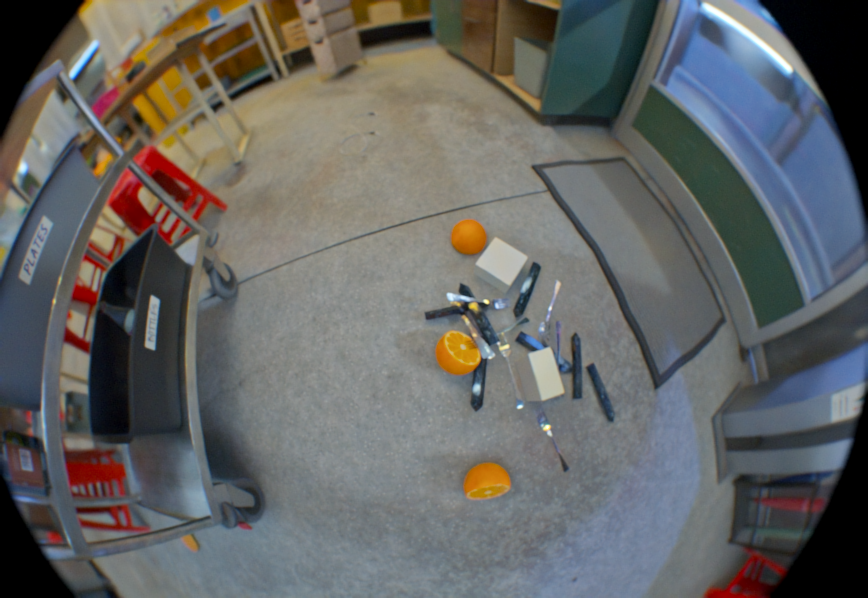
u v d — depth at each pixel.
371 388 0.596
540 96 0.841
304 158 0.936
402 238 0.736
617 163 0.812
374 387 0.596
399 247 0.726
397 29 1.628
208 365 0.642
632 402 0.518
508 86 0.929
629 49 0.471
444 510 0.479
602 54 0.529
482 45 0.881
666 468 0.426
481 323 0.578
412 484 0.508
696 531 0.289
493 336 0.565
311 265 0.730
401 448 0.541
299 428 0.568
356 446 0.548
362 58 1.442
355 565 0.426
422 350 0.619
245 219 0.842
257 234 0.803
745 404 0.337
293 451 0.547
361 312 0.665
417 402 0.577
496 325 0.627
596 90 0.706
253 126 1.169
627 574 0.309
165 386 0.359
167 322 0.413
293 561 0.424
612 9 0.319
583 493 0.453
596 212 0.723
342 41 1.067
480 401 0.551
